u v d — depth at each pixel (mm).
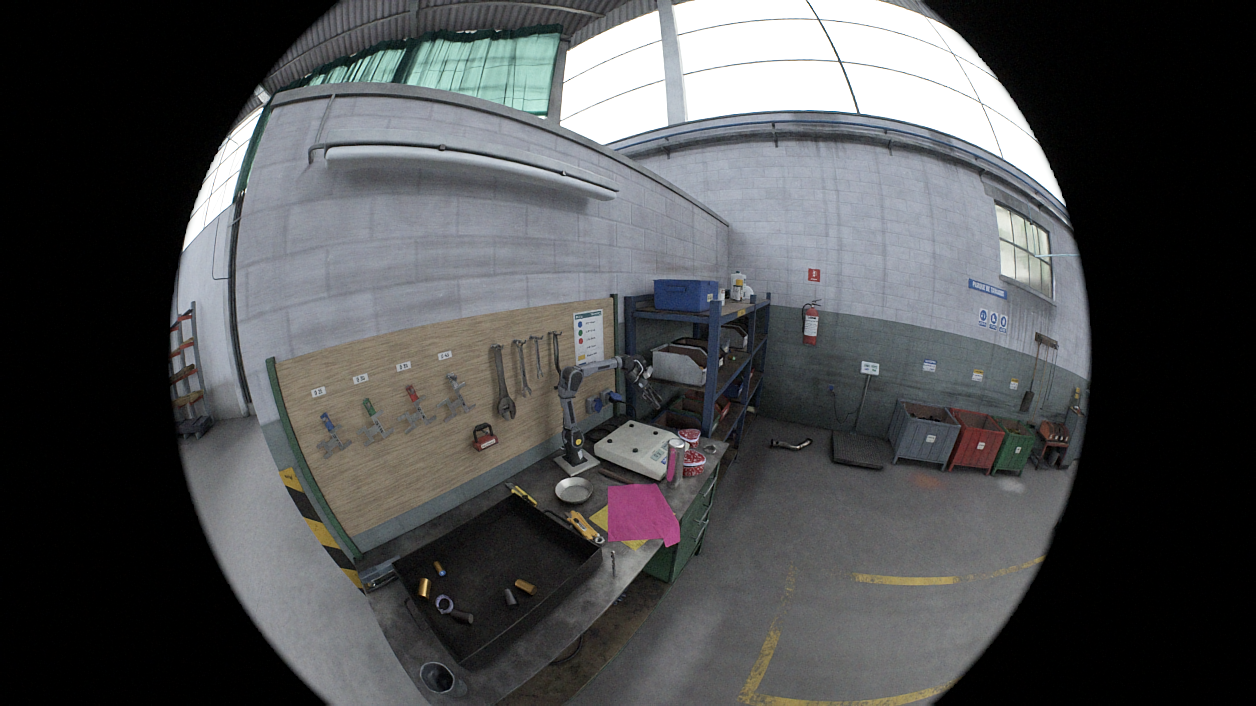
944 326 1873
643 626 1083
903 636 453
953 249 1576
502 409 983
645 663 849
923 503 1396
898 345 2310
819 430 2990
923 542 1033
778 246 2922
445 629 388
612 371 1606
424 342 745
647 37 2833
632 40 2984
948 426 1600
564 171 903
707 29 2293
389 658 465
